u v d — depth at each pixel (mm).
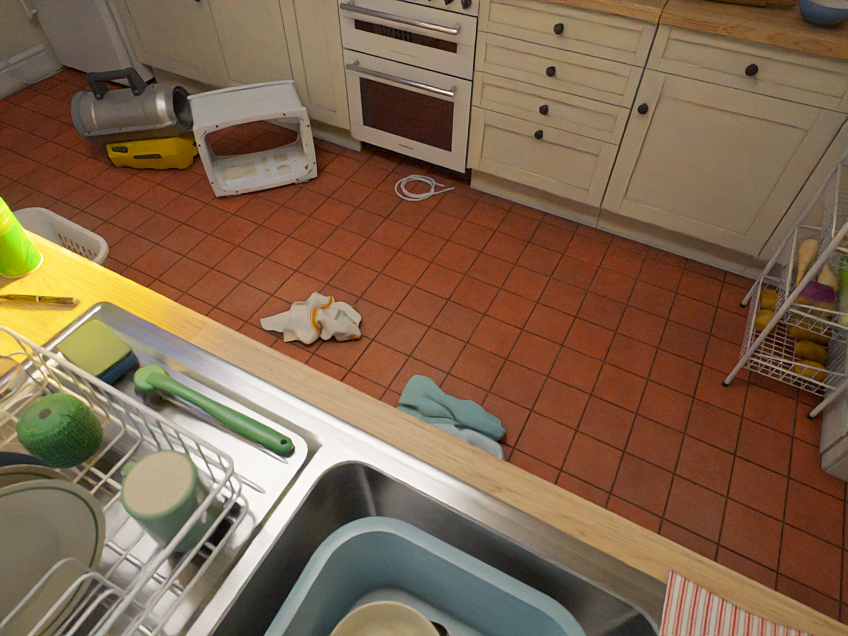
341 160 2696
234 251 2275
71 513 546
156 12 2719
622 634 641
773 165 1805
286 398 757
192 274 2189
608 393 1834
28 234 980
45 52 3182
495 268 2215
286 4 2287
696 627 575
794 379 1750
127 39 2938
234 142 2796
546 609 624
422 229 2366
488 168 2357
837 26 1556
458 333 1998
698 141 1869
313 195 2517
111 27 2838
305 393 767
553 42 1870
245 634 646
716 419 1772
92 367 758
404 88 2282
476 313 2060
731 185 1916
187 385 780
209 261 2237
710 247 2178
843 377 1745
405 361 1919
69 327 838
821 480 1639
